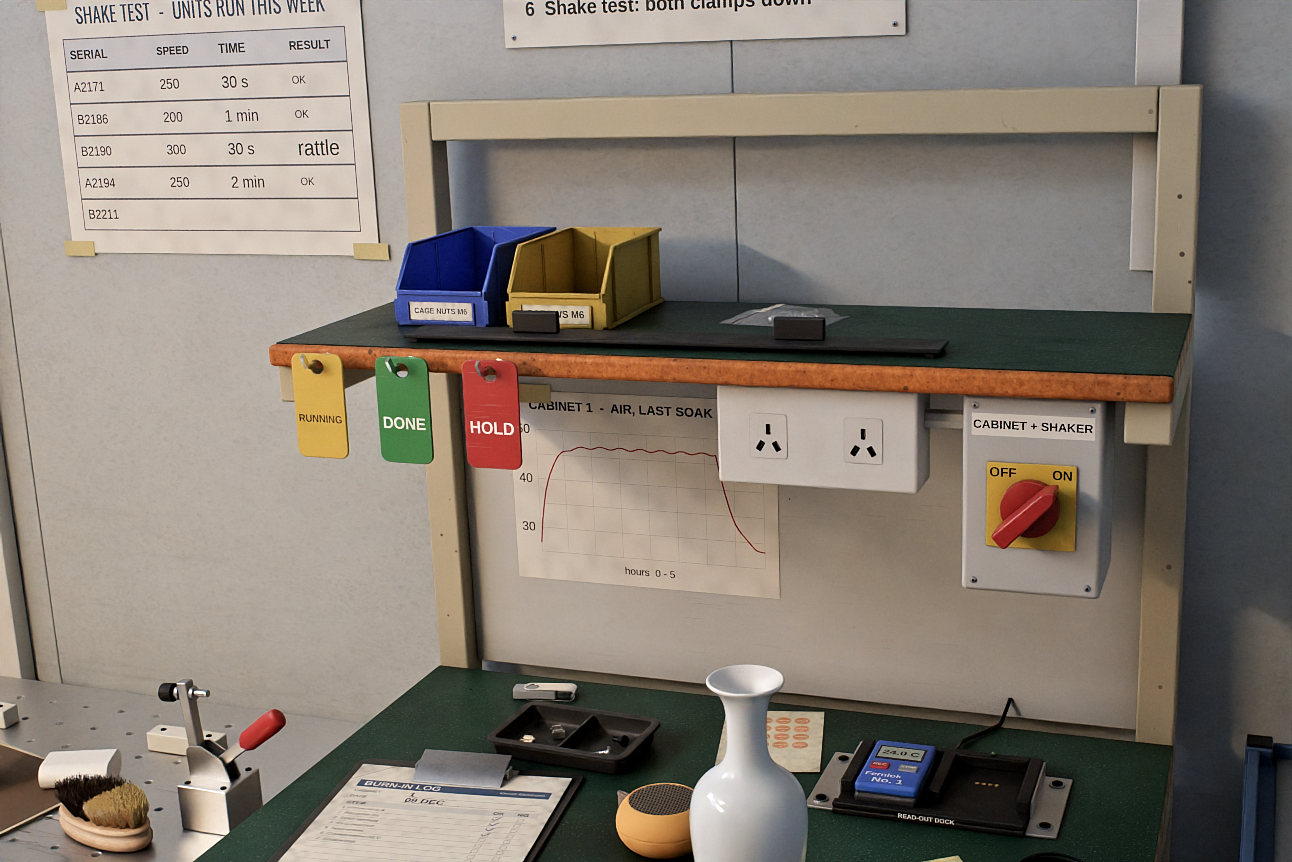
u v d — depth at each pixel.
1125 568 1.590
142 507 2.055
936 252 1.627
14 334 2.062
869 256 1.651
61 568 2.127
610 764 1.572
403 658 1.971
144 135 1.916
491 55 1.742
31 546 2.136
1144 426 1.266
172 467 2.023
